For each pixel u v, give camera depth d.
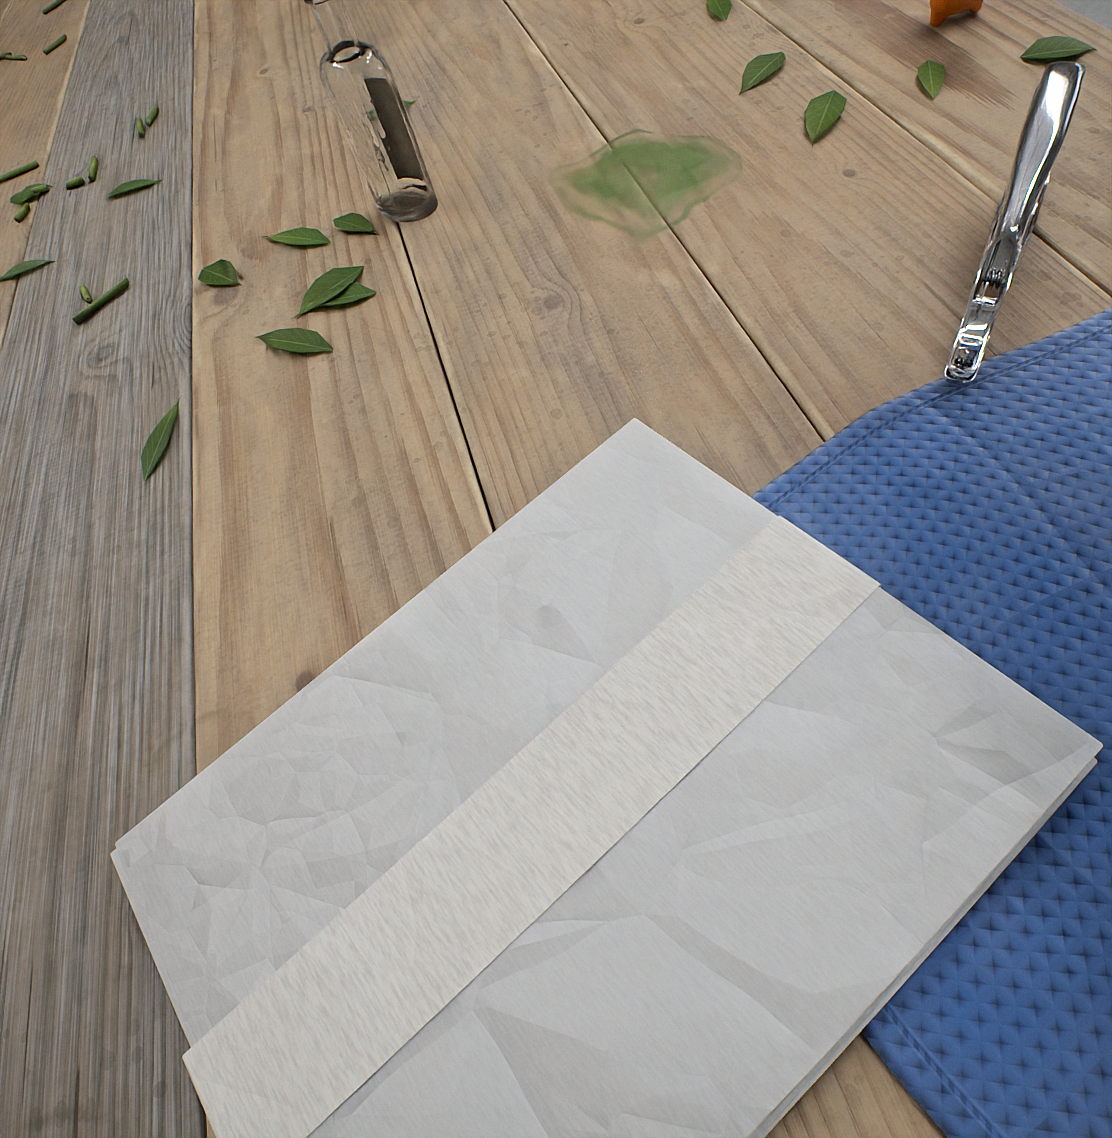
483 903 0.222
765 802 0.219
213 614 0.323
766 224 0.378
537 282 0.394
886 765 0.216
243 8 0.734
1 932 0.266
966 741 0.214
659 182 0.417
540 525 0.290
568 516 0.289
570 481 0.298
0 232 0.582
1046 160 0.284
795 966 0.196
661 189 0.413
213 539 0.347
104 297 0.479
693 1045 0.192
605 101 0.478
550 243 0.410
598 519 0.285
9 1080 0.237
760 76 0.450
